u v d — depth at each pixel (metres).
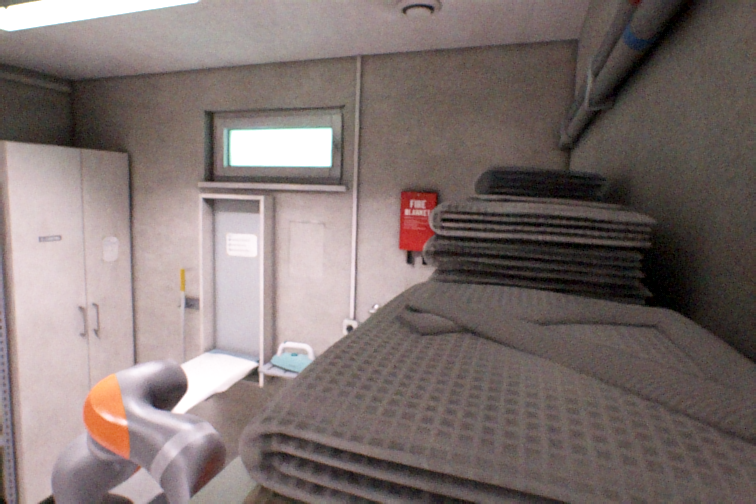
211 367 2.349
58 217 2.373
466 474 0.141
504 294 0.365
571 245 0.448
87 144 2.902
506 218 0.459
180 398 1.019
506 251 0.465
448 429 0.158
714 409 0.170
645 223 0.415
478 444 0.151
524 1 1.512
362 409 0.172
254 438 0.172
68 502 1.122
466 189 2.075
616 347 0.236
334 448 0.164
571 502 0.132
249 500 0.186
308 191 2.364
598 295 0.439
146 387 0.946
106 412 0.880
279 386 2.544
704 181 0.412
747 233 0.325
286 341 2.376
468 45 1.992
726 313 0.350
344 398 0.180
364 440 0.157
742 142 0.343
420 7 1.540
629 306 0.353
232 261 2.567
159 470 0.830
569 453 0.145
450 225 0.478
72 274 2.469
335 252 2.341
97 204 2.585
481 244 0.472
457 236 0.489
